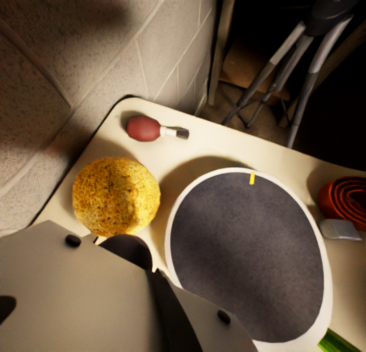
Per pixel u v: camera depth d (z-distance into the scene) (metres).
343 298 0.251
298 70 1.460
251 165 0.324
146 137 0.319
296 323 0.206
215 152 0.335
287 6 1.251
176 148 0.340
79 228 0.287
